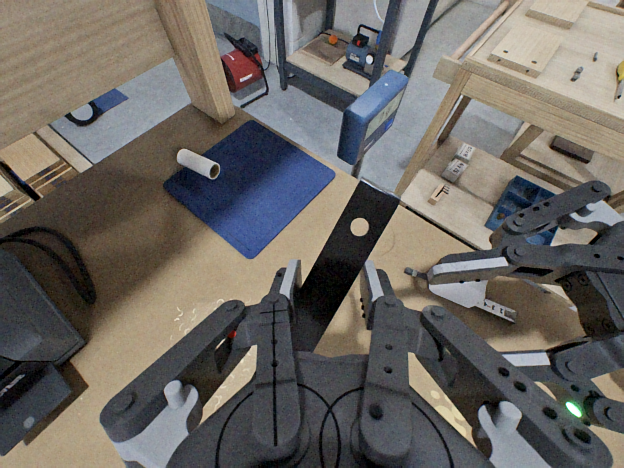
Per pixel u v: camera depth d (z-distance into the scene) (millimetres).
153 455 70
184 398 82
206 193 419
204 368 95
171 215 404
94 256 372
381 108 614
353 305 345
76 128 1748
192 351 92
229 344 116
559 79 701
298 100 1903
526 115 730
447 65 784
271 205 410
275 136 478
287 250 380
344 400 75
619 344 112
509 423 69
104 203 413
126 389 80
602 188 143
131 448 73
